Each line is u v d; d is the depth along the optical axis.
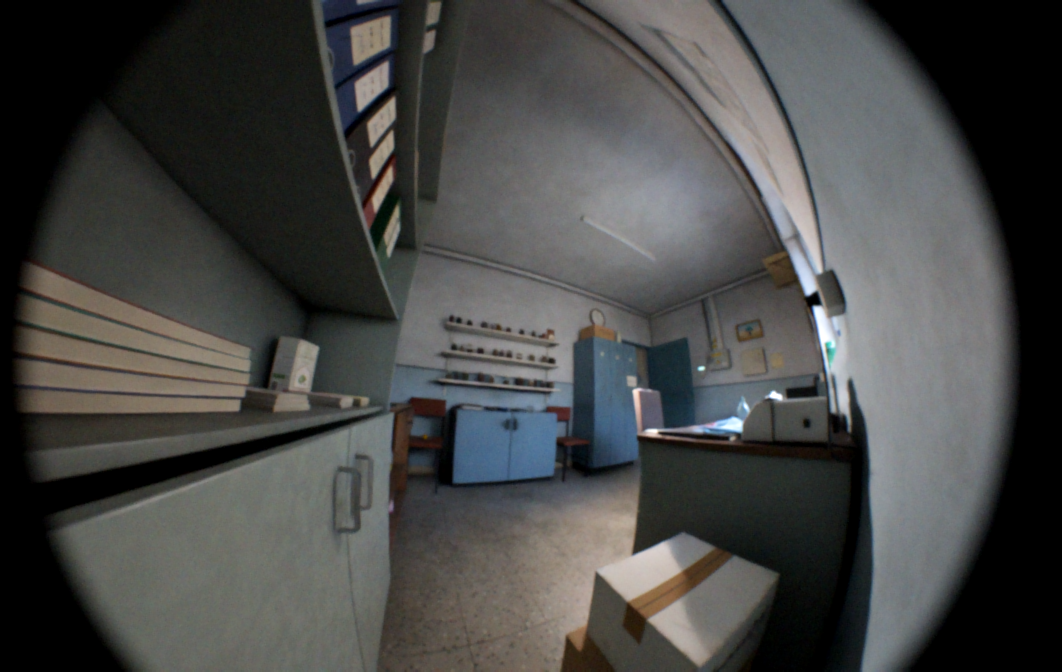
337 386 0.668
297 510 0.154
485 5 0.439
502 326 2.718
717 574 0.270
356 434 0.353
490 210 1.930
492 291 2.757
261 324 0.422
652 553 0.388
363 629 0.253
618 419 2.632
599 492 1.807
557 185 1.605
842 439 0.290
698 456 0.579
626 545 0.971
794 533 0.271
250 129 0.114
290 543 0.131
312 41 0.065
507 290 2.849
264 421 0.163
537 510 1.471
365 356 0.728
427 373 2.259
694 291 2.930
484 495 1.701
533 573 0.794
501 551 0.958
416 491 1.606
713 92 0.264
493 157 1.374
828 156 0.073
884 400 0.105
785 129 0.108
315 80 0.097
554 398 2.816
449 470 2.066
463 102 0.956
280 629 0.079
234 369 0.159
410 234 0.781
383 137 0.319
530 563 0.867
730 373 2.497
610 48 0.595
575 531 1.168
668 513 0.619
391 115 0.298
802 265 0.937
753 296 2.231
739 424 0.662
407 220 0.704
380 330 0.767
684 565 0.324
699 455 0.577
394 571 0.694
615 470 2.484
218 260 0.251
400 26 0.168
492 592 0.664
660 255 2.303
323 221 0.291
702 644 0.144
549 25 0.527
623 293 3.323
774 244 1.610
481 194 1.738
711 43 0.099
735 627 0.149
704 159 1.088
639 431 1.583
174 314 0.179
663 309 3.688
